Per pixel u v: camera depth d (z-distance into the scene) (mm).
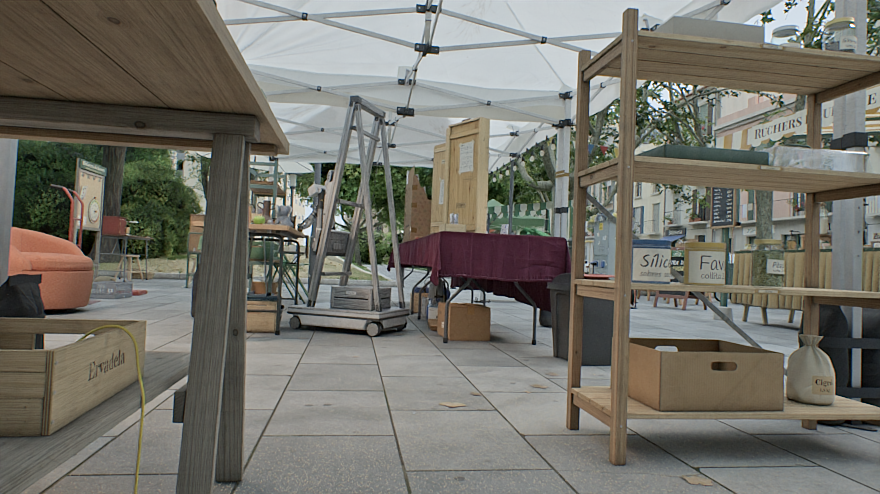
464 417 1997
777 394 1683
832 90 1996
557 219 5247
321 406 2064
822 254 5402
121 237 9466
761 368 1677
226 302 1102
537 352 3590
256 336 3780
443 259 3605
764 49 1685
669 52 1739
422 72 4997
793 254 5761
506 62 4872
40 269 4407
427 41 3522
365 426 1840
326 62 4825
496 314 6251
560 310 3389
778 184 1908
